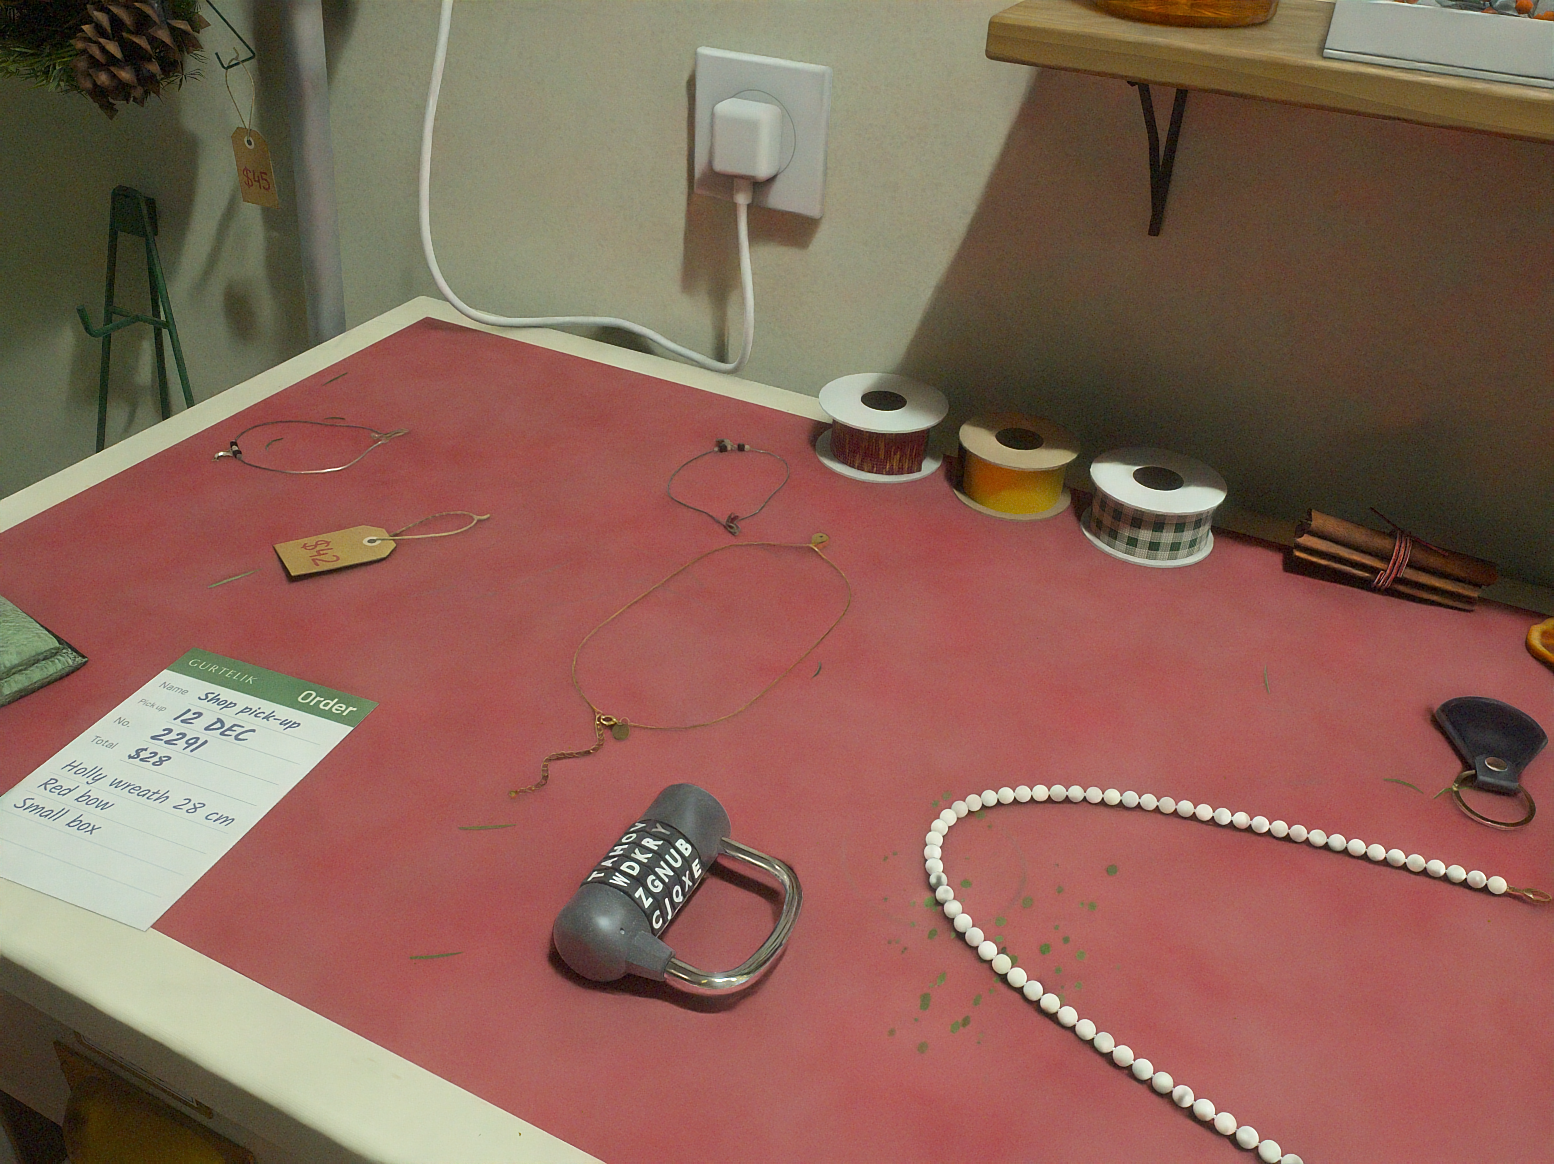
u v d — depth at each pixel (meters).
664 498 0.719
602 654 0.602
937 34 0.713
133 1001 0.438
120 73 0.867
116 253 1.100
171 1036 0.428
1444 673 0.616
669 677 0.591
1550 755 0.571
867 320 0.813
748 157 0.760
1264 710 0.588
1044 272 0.748
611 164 0.843
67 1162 0.768
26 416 1.270
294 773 0.529
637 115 0.818
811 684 0.590
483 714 0.565
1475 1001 0.460
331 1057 0.423
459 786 0.528
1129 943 0.475
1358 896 0.498
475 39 0.845
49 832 0.498
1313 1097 0.426
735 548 0.680
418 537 0.671
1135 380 0.753
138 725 0.549
